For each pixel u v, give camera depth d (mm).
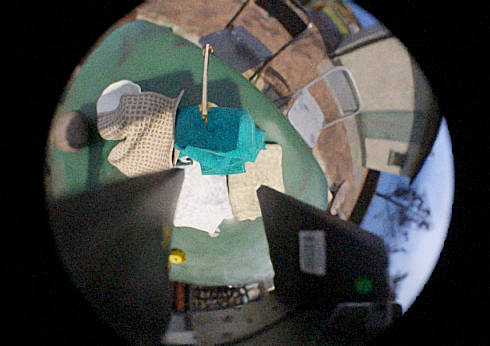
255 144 179
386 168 1859
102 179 105
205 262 284
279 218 62
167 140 136
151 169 135
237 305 1210
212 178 185
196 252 258
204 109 72
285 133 243
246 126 156
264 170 228
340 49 628
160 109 106
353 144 2016
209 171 169
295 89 955
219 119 135
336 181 1954
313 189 366
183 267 256
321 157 1461
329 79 370
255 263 390
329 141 1449
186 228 227
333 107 1305
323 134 1342
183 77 129
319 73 996
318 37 713
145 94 77
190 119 115
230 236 285
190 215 203
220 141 136
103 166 102
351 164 2211
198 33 373
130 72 69
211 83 155
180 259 223
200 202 187
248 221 292
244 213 244
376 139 1632
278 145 230
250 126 160
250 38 291
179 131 108
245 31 259
